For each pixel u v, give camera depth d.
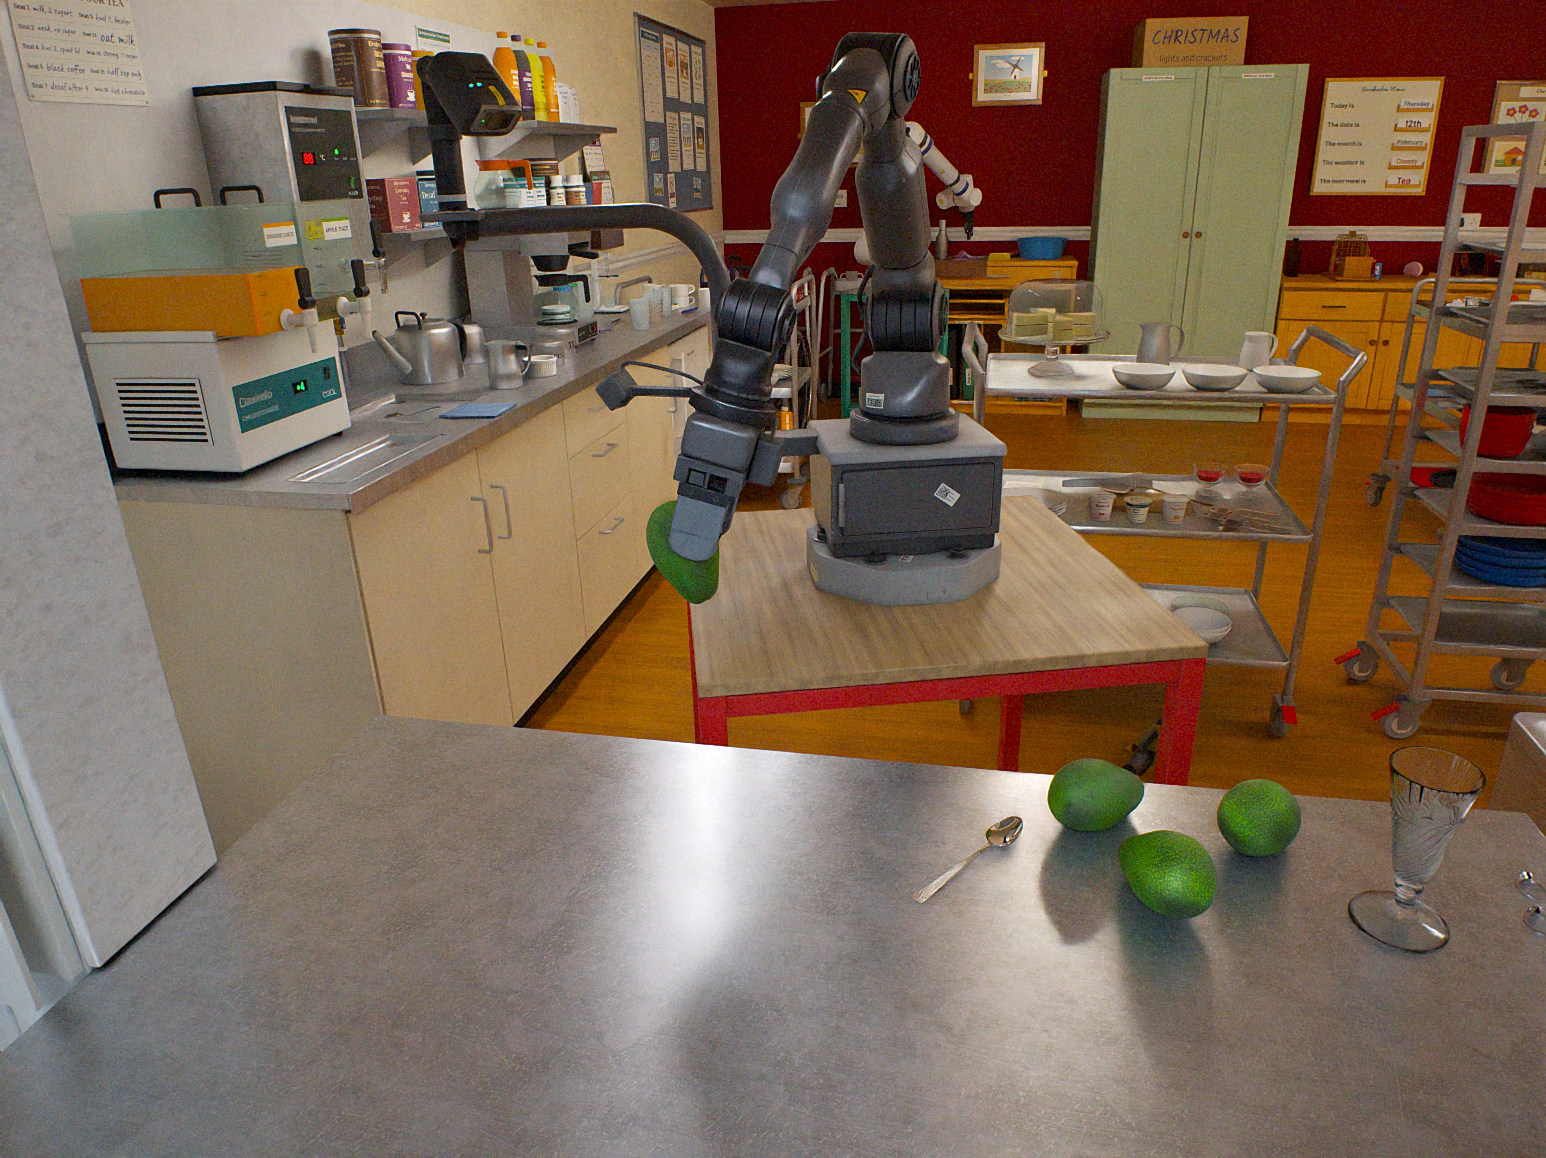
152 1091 0.594
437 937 0.717
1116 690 2.927
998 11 5.736
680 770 0.913
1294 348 2.687
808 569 1.290
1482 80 5.363
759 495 4.770
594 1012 0.649
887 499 1.165
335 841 0.825
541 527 2.680
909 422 1.156
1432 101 5.436
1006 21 5.747
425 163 3.098
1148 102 5.328
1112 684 1.068
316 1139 0.563
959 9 5.774
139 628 0.710
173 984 0.676
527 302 3.398
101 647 0.678
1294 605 3.445
